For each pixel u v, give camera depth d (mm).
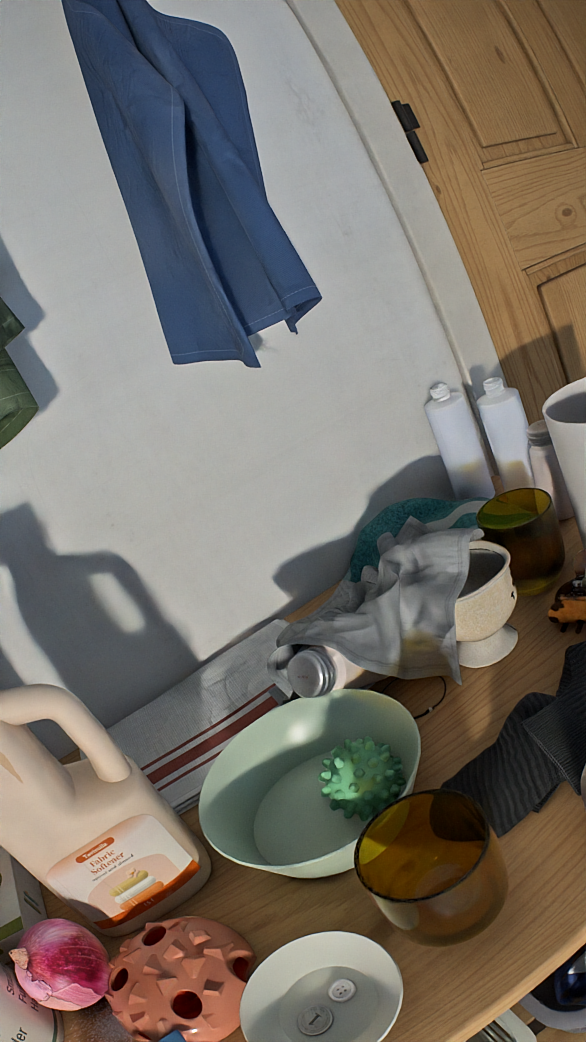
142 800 398
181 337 621
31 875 483
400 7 661
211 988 303
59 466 625
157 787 553
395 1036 263
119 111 501
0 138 516
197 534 703
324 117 658
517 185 795
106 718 697
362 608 555
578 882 306
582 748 382
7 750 348
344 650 509
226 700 640
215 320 599
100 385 626
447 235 743
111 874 383
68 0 439
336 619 542
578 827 343
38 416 605
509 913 311
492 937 301
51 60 511
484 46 731
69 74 525
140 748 621
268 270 544
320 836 430
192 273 583
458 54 716
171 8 546
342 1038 270
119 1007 306
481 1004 261
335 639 519
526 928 296
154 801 410
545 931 287
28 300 575
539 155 807
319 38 613
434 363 788
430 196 722
